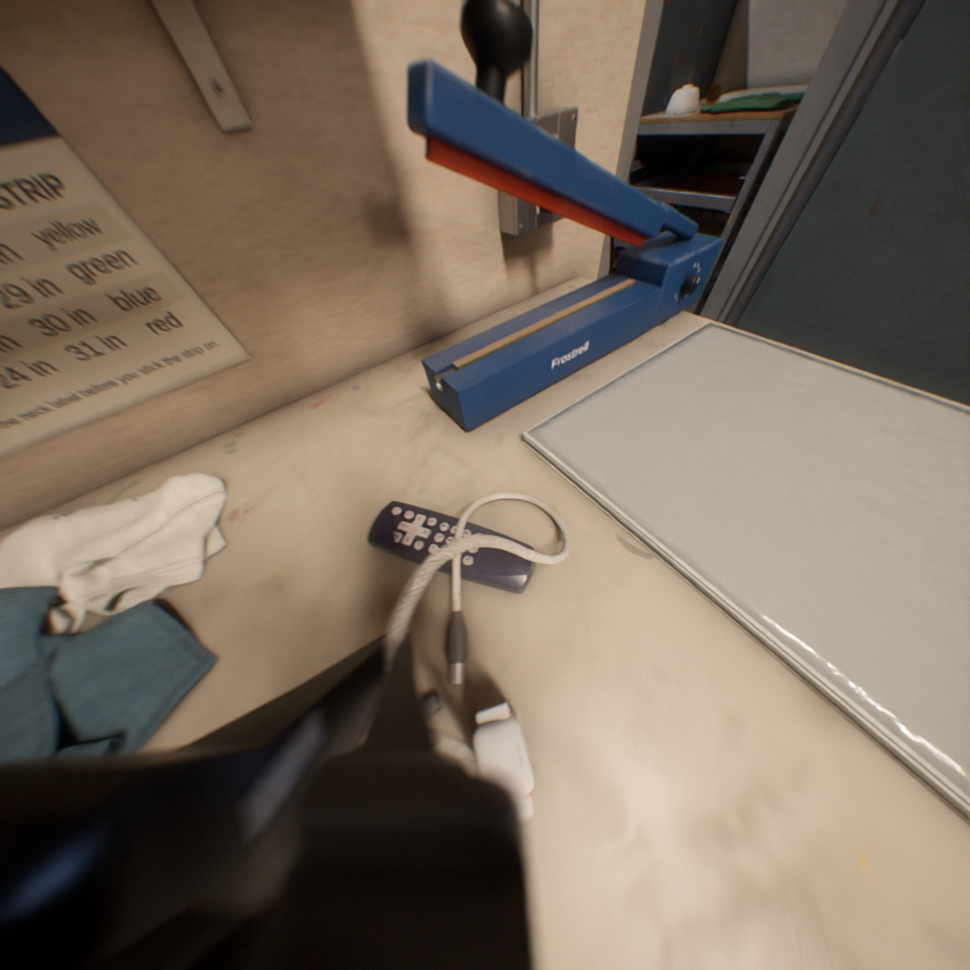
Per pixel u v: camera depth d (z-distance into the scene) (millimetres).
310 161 293
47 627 242
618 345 407
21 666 223
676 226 364
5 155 210
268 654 226
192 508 311
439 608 233
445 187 369
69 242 246
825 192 855
